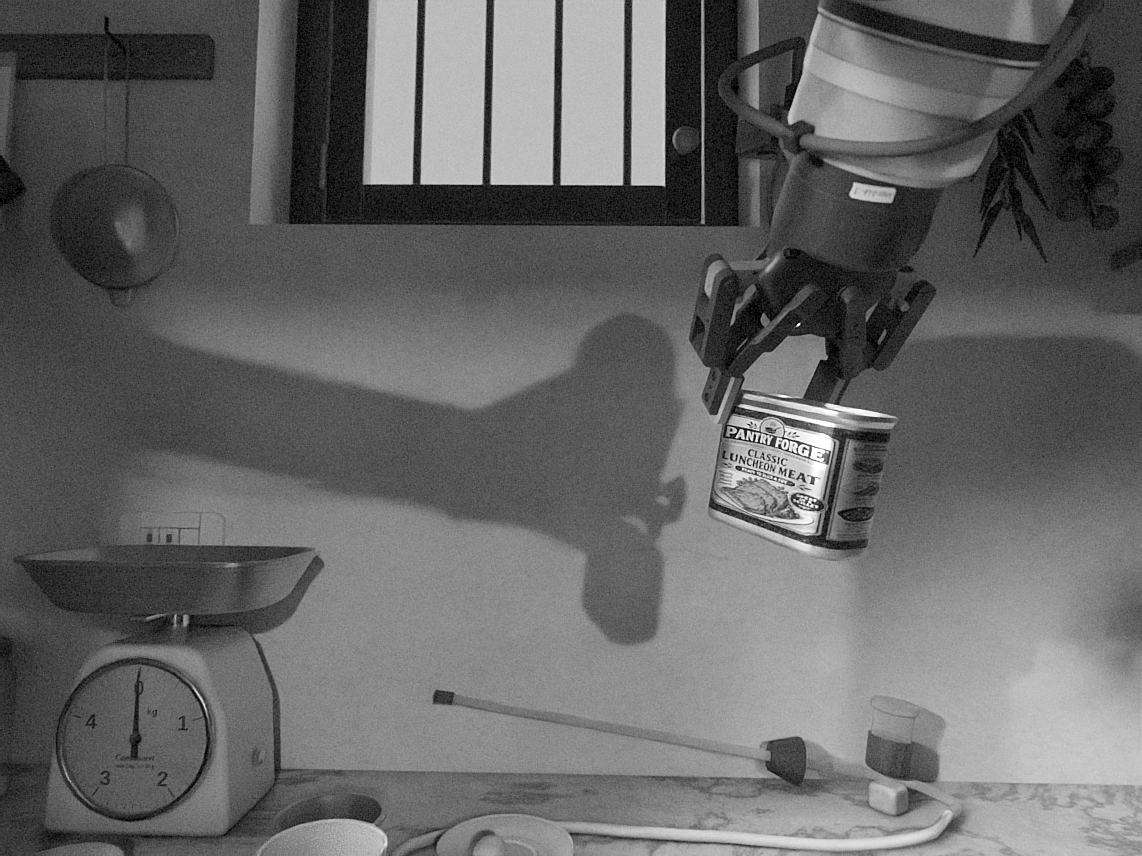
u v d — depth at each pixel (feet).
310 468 2.747
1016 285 2.750
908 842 2.084
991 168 2.682
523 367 2.761
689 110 3.205
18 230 2.837
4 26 2.902
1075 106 2.684
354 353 2.777
